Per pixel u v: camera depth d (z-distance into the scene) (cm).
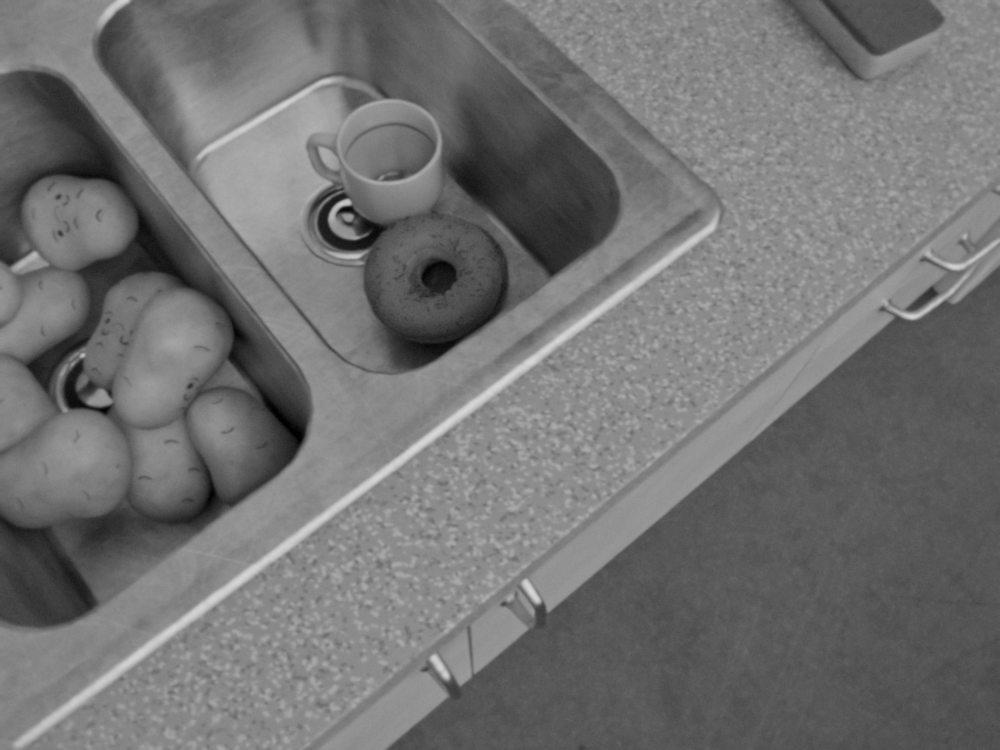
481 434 54.9
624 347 57.3
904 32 63.9
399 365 75.1
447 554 52.0
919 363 158.3
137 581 50.8
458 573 51.6
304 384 56.0
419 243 71.9
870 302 106.2
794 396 130.0
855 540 145.7
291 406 66.0
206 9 72.9
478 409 55.5
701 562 143.9
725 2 68.9
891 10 64.7
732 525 146.3
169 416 63.3
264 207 80.9
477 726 133.7
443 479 53.7
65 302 71.9
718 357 57.2
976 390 156.5
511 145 71.9
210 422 63.7
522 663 137.3
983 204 109.8
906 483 149.7
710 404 55.9
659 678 136.8
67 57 65.3
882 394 155.9
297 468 53.5
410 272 74.9
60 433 60.3
